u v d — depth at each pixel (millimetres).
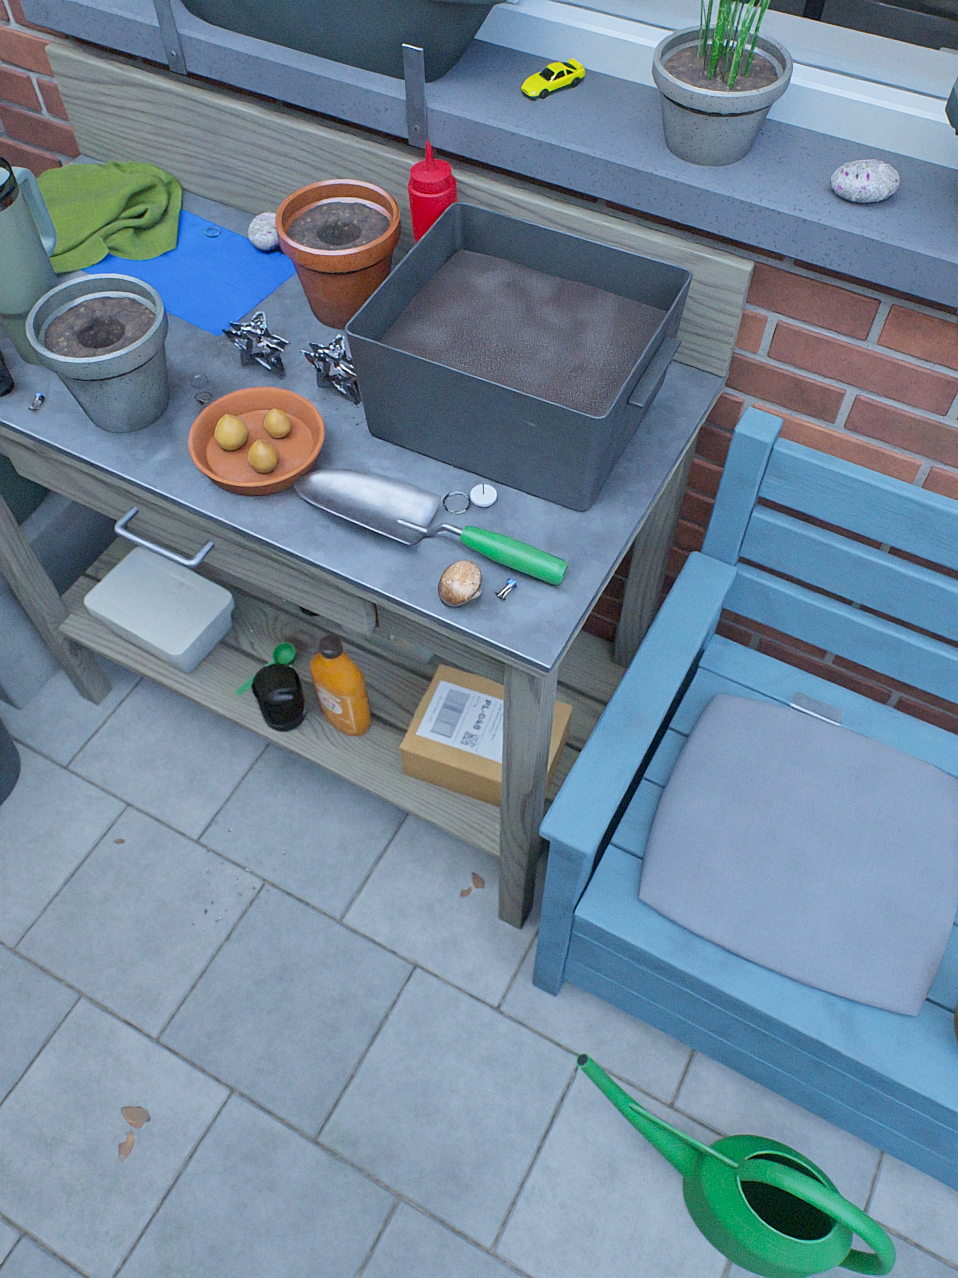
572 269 1162
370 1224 1490
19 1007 1664
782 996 1234
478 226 1178
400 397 1087
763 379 1235
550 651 1008
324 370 1200
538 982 1645
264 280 1325
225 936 1727
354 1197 1509
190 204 1418
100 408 1135
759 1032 1344
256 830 1830
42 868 1793
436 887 1771
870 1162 1530
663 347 1079
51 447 1175
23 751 1920
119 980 1686
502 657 1029
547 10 1154
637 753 1190
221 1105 1584
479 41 1202
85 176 1419
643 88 1143
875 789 1338
